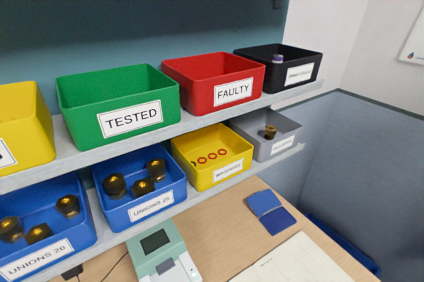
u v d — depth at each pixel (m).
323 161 1.230
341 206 1.222
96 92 0.415
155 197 0.427
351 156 1.085
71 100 0.398
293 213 0.790
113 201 0.481
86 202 0.429
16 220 0.399
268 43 0.611
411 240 0.972
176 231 0.583
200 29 0.481
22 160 0.268
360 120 0.998
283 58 0.612
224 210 0.799
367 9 0.851
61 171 0.291
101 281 0.601
